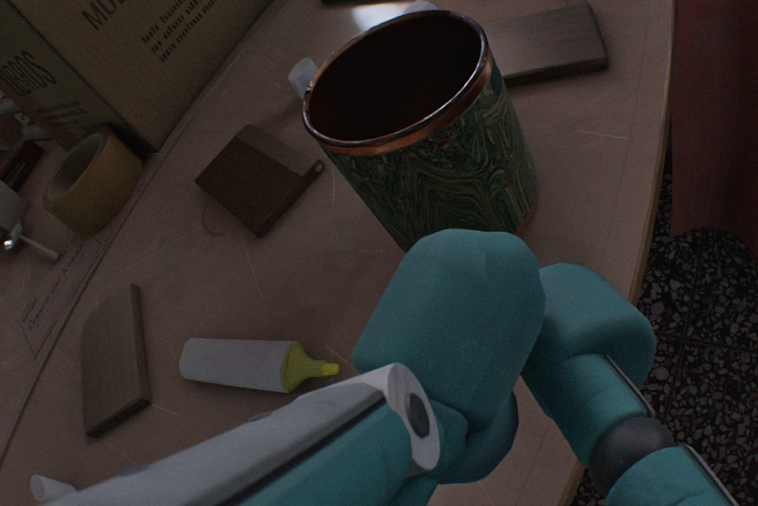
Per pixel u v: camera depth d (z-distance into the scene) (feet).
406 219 0.720
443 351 0.211
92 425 0.949
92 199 1.363
